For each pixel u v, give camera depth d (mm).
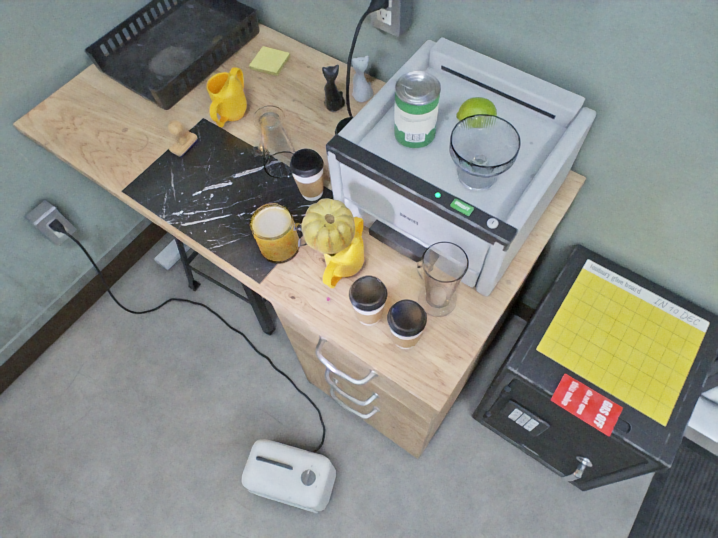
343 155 891
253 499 1502
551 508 1468
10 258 1452
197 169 1141
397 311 854
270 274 1014
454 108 973
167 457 1565
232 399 1643
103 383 1680
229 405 1634
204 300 1812
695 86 831
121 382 1680
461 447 1554
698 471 1496
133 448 1580
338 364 1175
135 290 1839
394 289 991
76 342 1751
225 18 1384
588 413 1082
